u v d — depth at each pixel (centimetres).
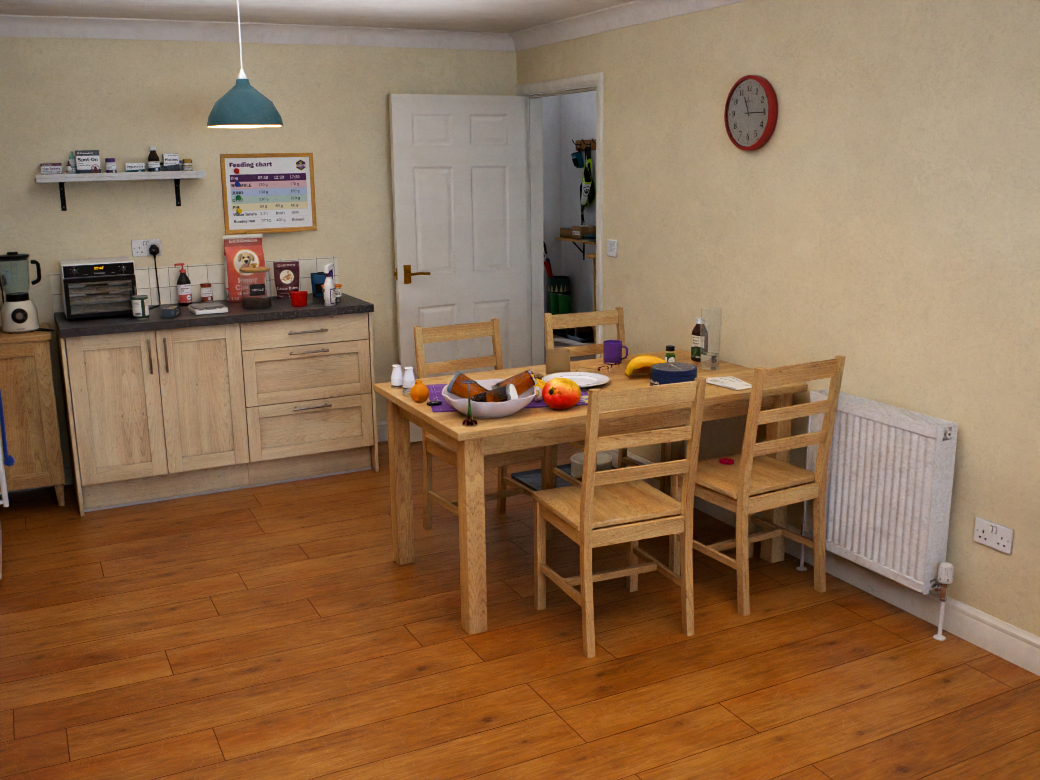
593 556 422.1
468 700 310.2
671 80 459.9
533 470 534.1
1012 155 307.6
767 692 311.9
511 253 602.2
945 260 335.1
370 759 279.7
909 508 345.2
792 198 397.8
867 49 354.5
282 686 319.7
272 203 544.9
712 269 448.8
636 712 302.0
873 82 353.9
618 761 277.3
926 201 339.3
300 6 465.5
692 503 342.8
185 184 523.8
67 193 499.4
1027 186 304.3
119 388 474.4
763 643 343.7
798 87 387.6
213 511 482.7
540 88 567.6
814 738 286.3
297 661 335.8
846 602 374.1
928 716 296.1
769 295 416.7
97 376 468.9
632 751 281.9
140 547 437.8
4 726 296.8
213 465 500.8
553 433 355.4
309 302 527.6
